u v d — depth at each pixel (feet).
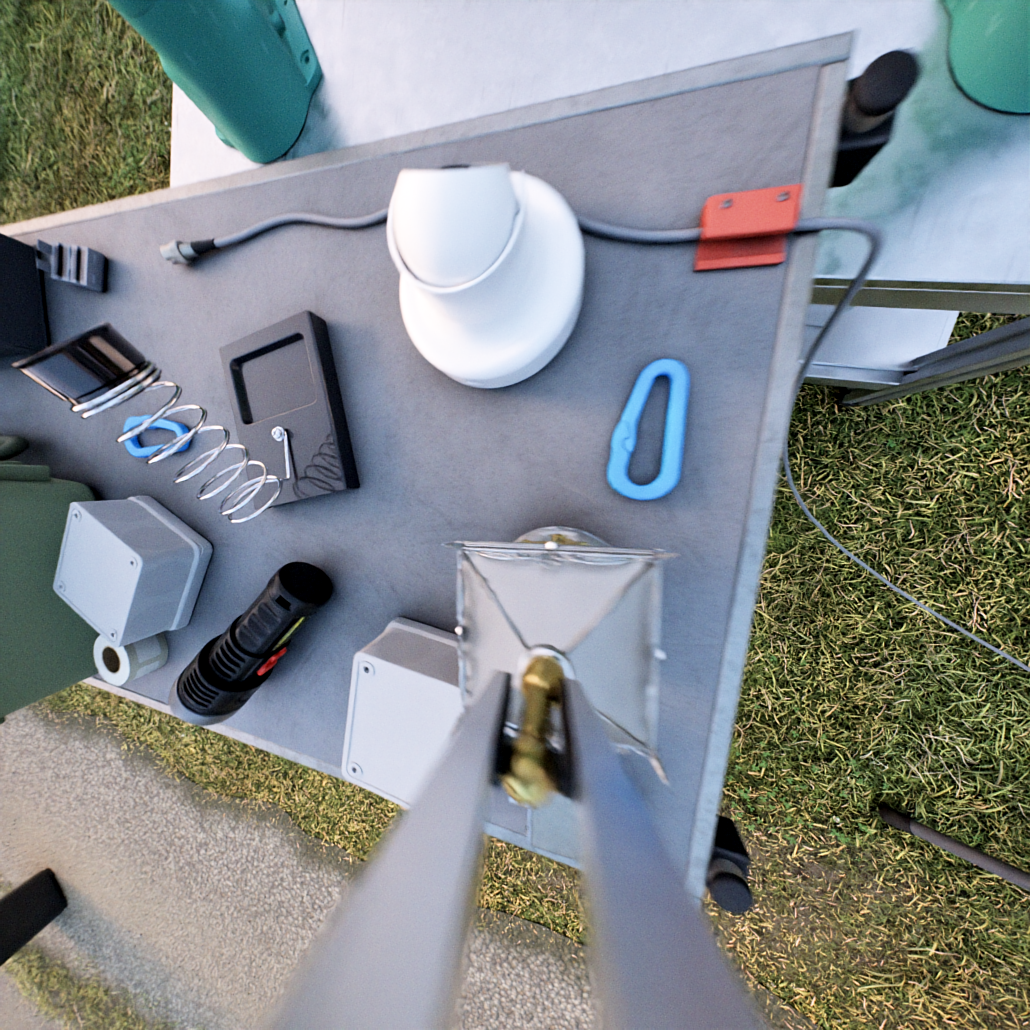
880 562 2.102
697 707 0.654
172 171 1.678
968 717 2.049
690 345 0.596
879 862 2.256
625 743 0.426
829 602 2.179
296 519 0.885
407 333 0.744
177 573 0.924
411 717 0.650
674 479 0.603
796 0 0.972
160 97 3.311
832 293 1.093
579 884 2.900
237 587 0.971
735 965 2.603
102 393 0.480
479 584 0.443
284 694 0.962
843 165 0.558
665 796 0.689
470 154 0.668
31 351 1.089
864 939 2.323
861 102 0.490
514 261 0.467
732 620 0.622
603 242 0.618
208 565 0.995
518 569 0.432
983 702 2.032
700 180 0.568
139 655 1.015
